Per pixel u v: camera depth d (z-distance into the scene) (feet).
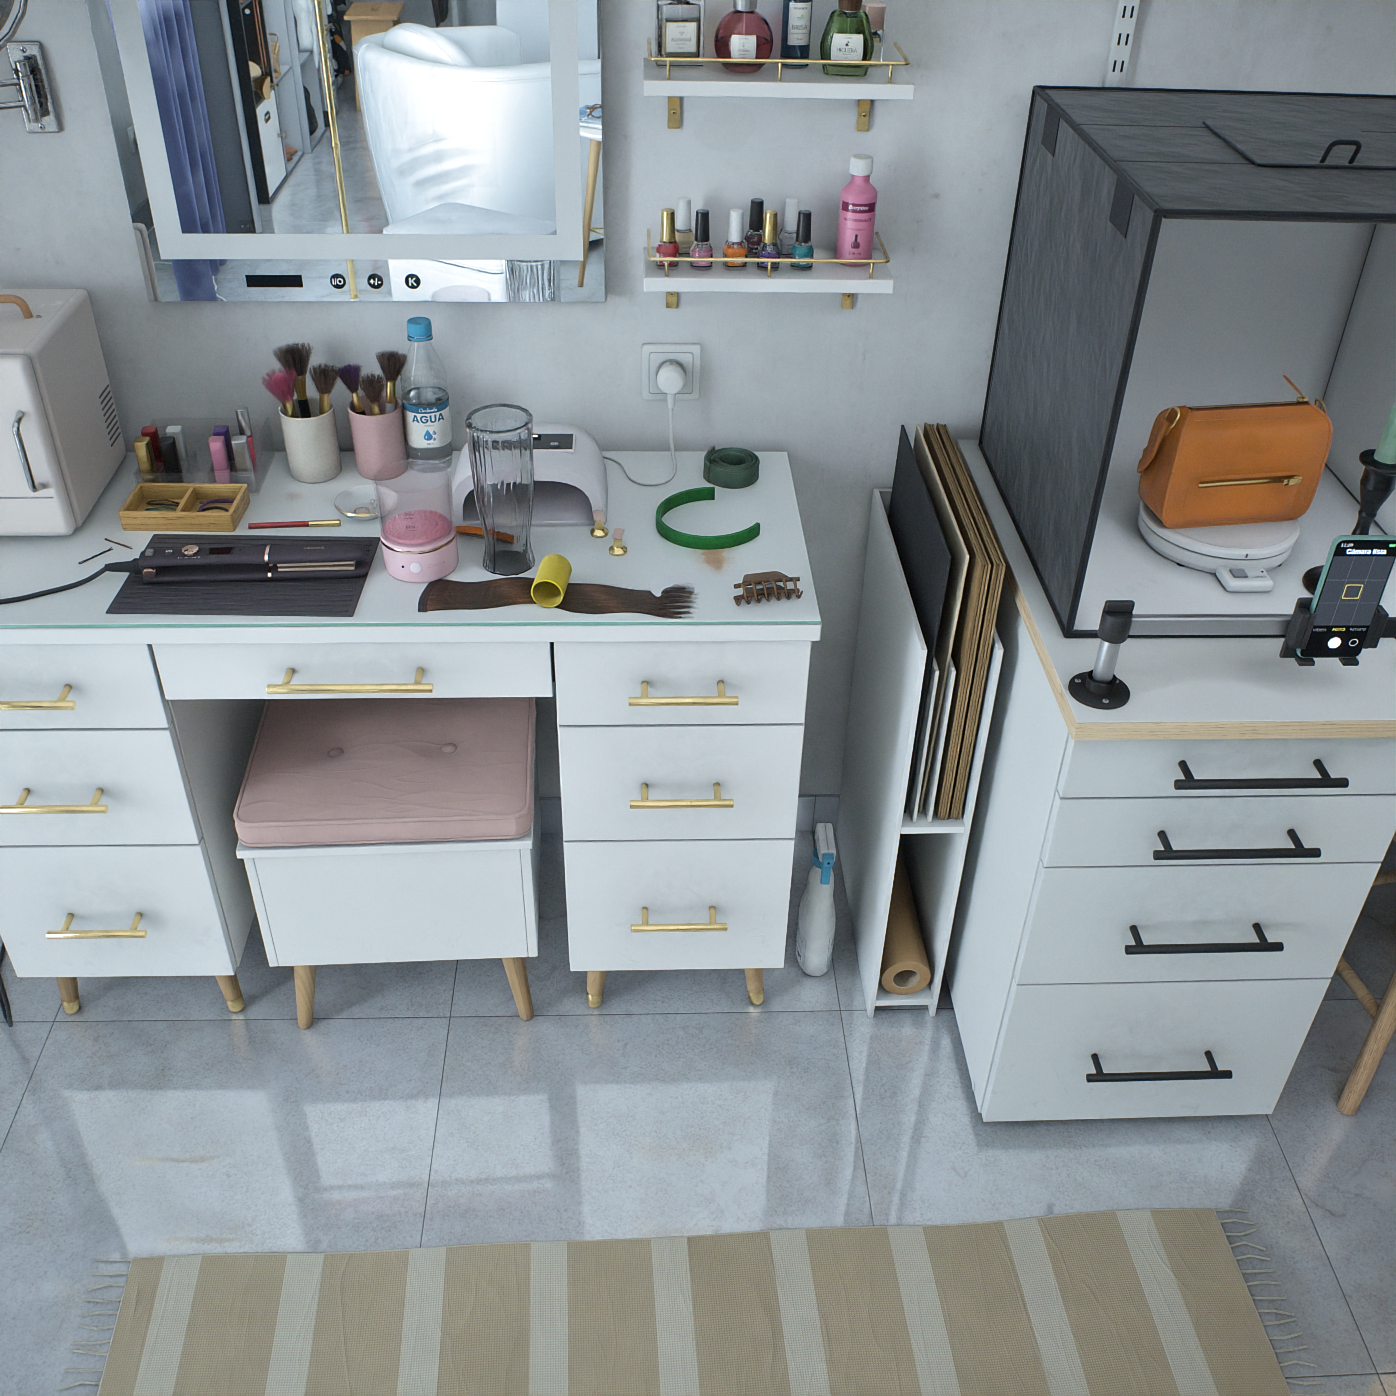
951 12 5.611
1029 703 5.653
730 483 6.379
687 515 6.191
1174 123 5.281
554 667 5.852
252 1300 5.768
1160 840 5.366
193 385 6.438
